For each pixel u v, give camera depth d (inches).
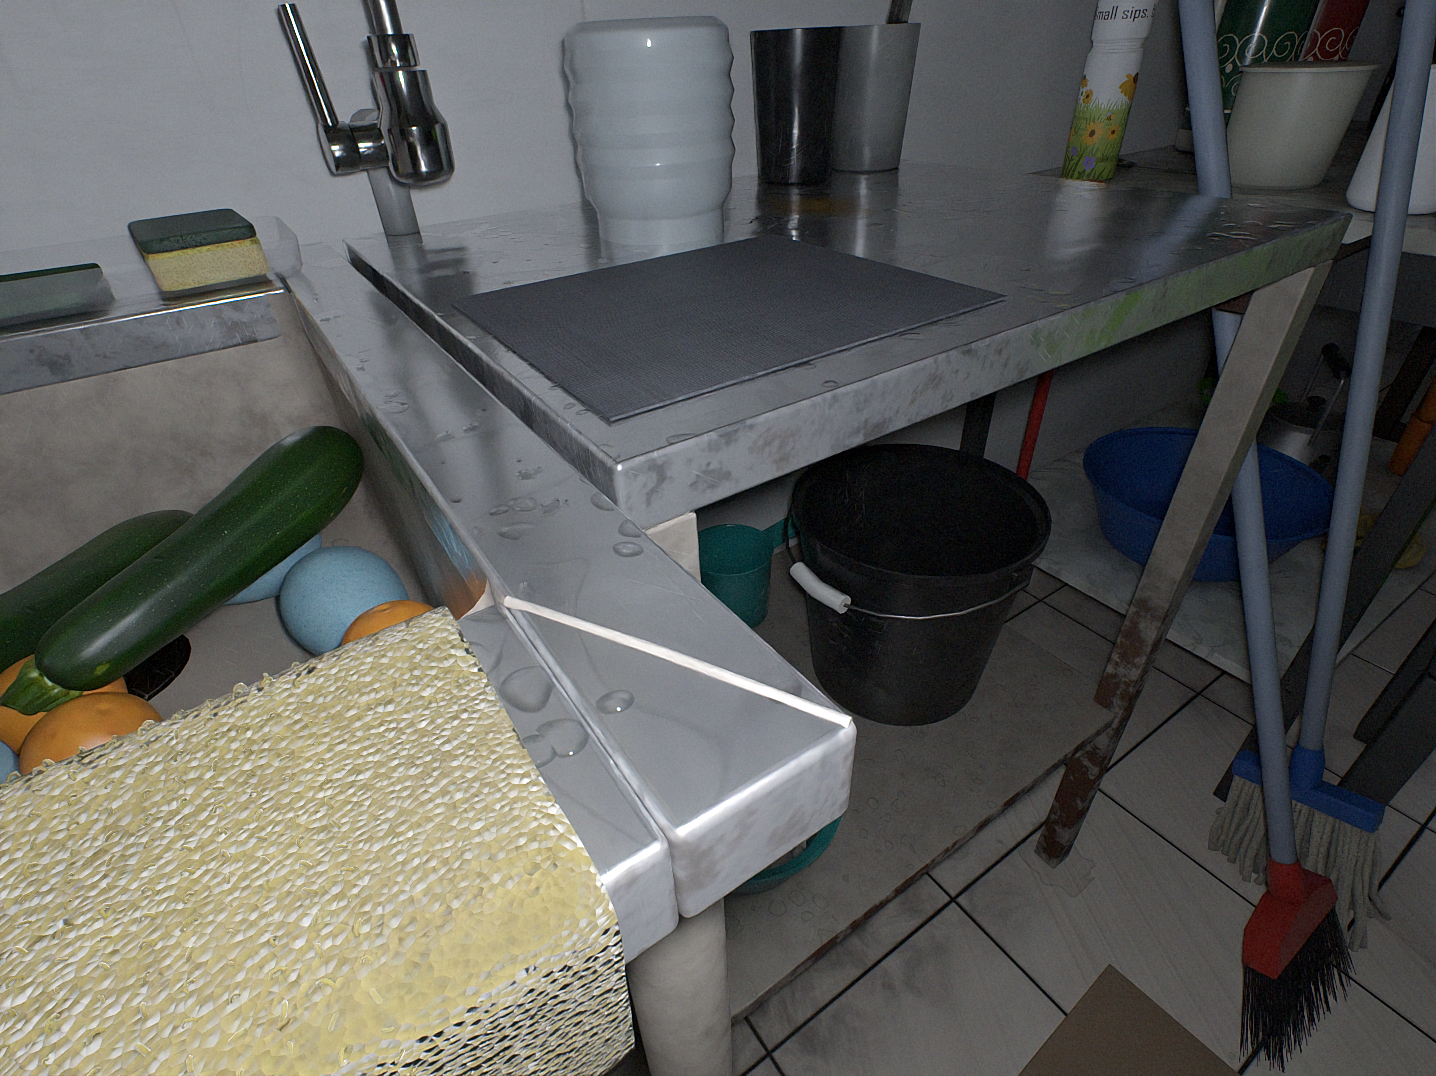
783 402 10.90
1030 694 31.58
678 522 10.62
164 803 5.30
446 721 5.82
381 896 4.60
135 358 16.68
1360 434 27.26
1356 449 27.51
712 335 13.26
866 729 30.37
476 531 8.33
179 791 5.38
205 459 18.48
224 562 13.76
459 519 8.56
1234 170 32.61
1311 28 38.72
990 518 30.86
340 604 13.82
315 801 5.27
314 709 5.94
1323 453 46.10
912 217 21.20
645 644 6.60
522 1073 5.07
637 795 5.44
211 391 17.86
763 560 36.33
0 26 16.54
